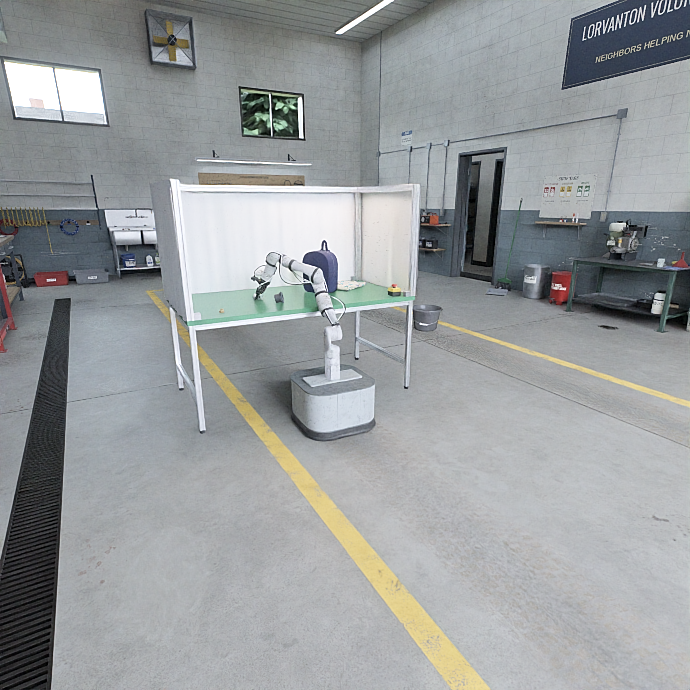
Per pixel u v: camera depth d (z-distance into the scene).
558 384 3.648
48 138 8.087
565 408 3.228
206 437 2.841
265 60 9.391
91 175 8.485
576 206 6.371
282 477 2.427
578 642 1.534
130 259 8.670
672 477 2.435
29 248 8.362
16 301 6.685
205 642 1.532
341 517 2.120
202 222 3.343
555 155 6.558
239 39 9.075
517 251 7.358
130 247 9.111
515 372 3.902
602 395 3.443
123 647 1.520
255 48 9.249
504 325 5.370
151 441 2.798
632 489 2.332
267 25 9.246
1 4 7.408
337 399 2.737
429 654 1.489
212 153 9.368
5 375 3.869
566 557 1.890
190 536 2.007
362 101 10.511
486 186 9.790
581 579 1.783
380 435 2.858
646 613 1.643
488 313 5.944
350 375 2.972
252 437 2.838
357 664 1.458
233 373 3.894
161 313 5.981
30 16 7.595
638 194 5.684
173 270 2.735
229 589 1.735
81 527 2.071
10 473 2.485
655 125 5.425
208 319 2.705
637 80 5.527
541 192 6.833
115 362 4.169
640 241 5.739
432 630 1.570
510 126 7.143
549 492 2.304
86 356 4.332
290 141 10.041
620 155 5.802
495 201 9.712
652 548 1.943
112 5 8.039
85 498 2.270
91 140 8.376
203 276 3.445
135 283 8.153
